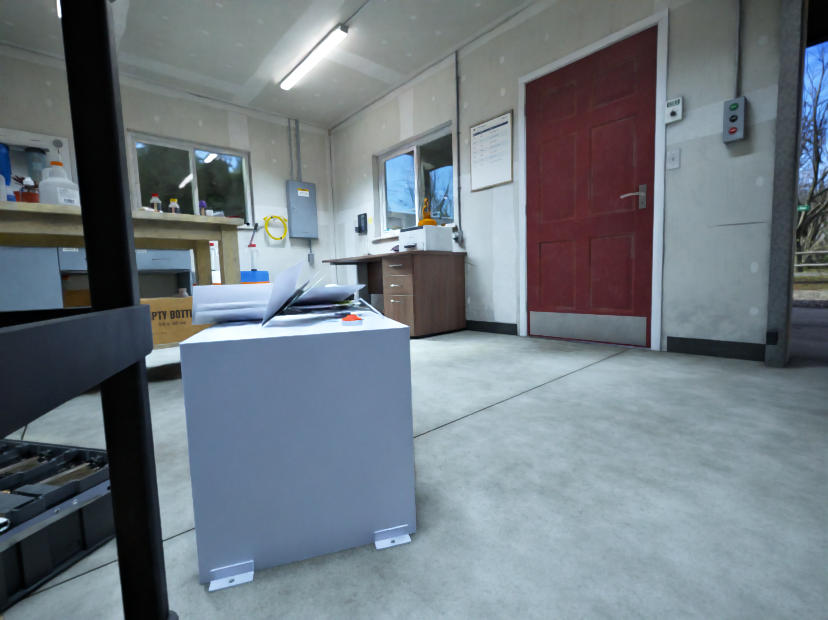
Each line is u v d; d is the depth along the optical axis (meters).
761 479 0.942
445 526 0.805
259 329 0.791
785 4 1.852
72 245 2.211
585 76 2.676
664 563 0.684
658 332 2.453
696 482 0.939
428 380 1.940
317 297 0.981
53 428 1.444
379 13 2.969
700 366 2.039
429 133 3.953
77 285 3.564
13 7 2.779
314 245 5.156
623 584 0.641
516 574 0.670
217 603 0.630
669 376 1.869
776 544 0.721
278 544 0.707
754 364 2.044
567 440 1.196
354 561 0.713
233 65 3.613
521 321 3.204
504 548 0.734
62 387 0.225
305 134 5.004
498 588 0.641
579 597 0.618
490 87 3.260
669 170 2.350
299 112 4.668
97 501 0.775
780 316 1.955
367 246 4.795
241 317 0.944
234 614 0.608
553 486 0.942
